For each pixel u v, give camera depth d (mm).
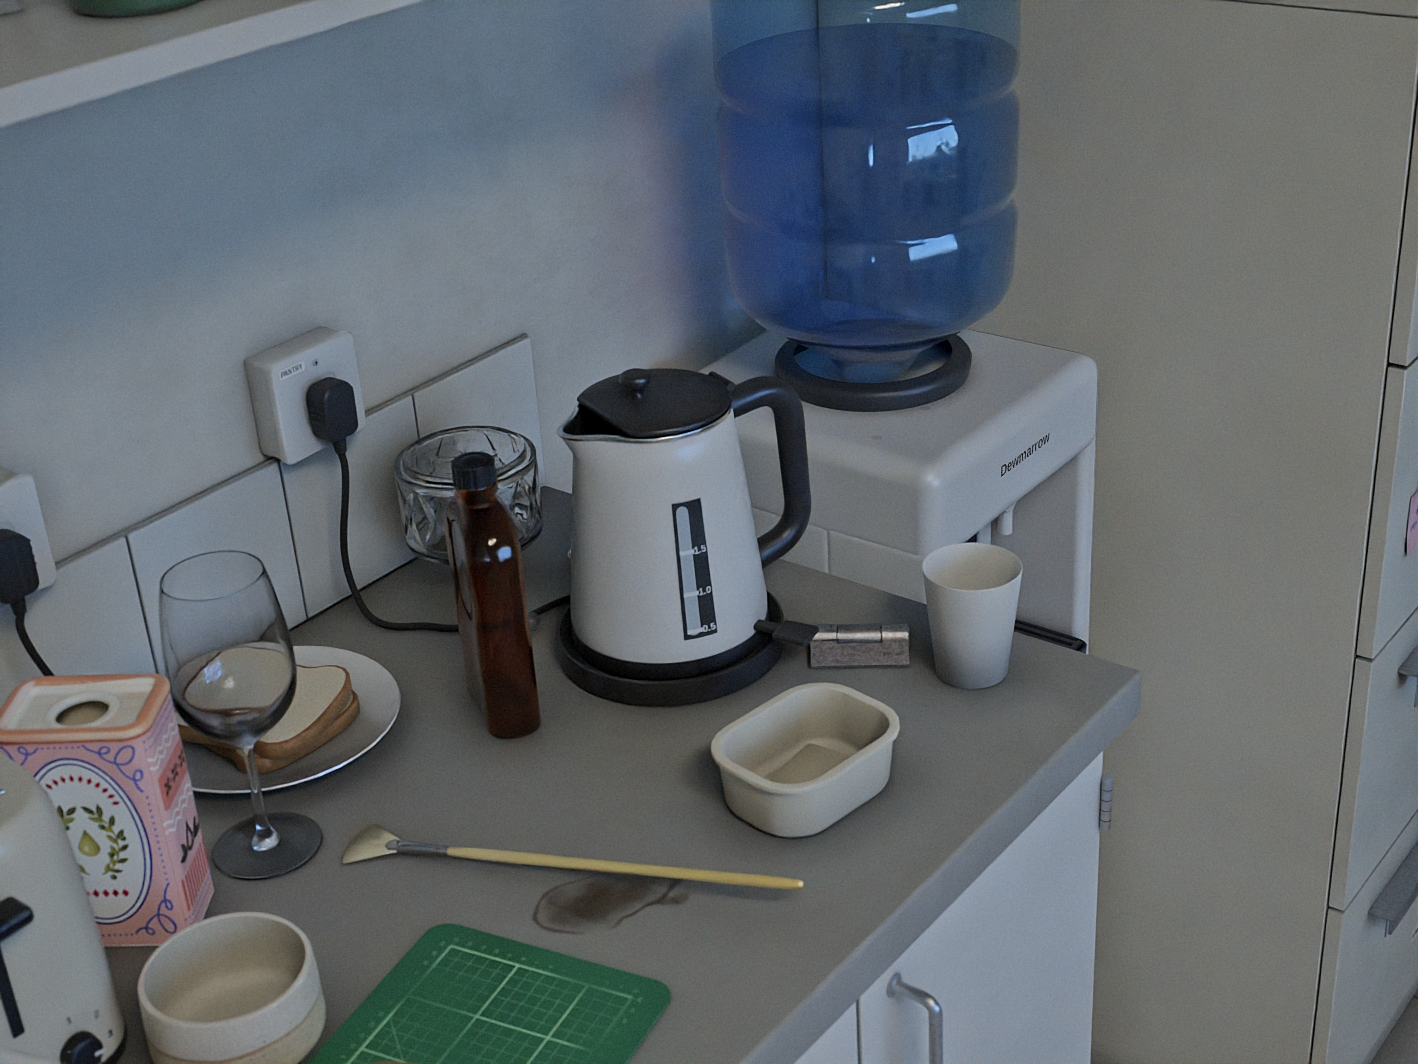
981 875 1400
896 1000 1338
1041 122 1878
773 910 1248
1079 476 1891
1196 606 1994
